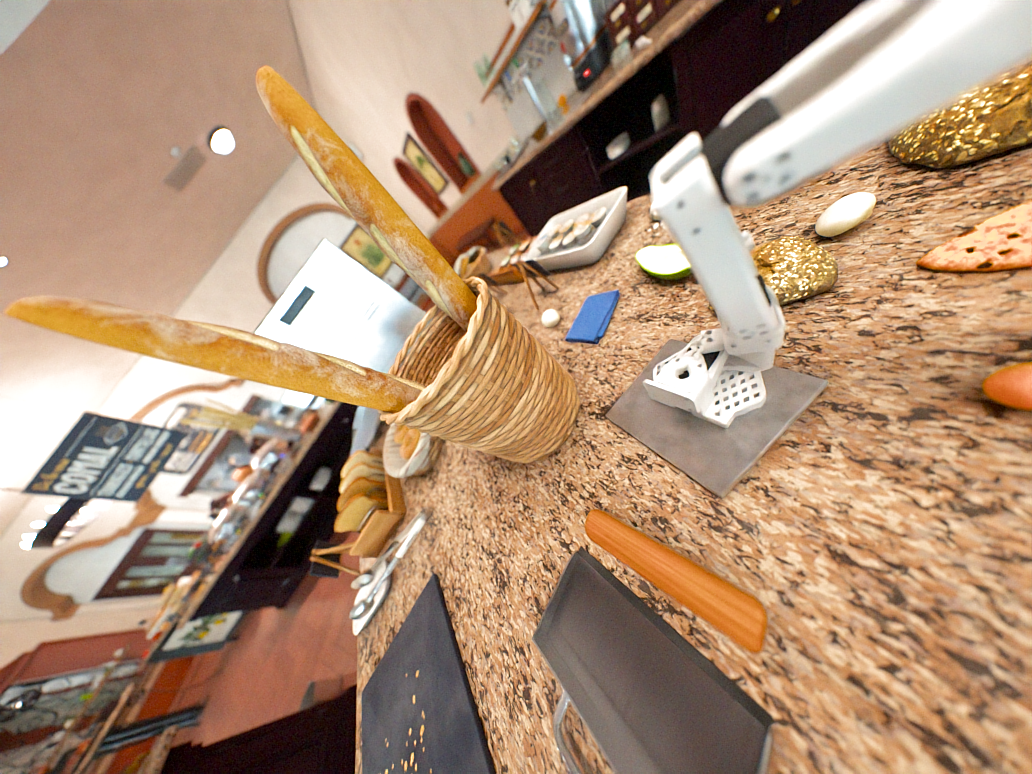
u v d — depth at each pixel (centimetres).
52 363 294.1
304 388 23.5
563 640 26.0
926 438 17.6
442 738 28.8
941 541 15.5
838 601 16.9
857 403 20.5
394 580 50.4
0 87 152.0
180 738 329.9
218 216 380.7
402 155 396.9
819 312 25.1
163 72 215.5
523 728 25.0
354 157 23.0
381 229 25.5
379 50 259.2
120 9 173.5
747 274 14.2
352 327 73.1
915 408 18.5
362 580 52.8
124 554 494.9
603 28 142.4
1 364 247.5
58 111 177.9
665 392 23.4
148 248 309.9
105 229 253.3
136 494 261.7
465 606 36.3
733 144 10.8
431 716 30.9
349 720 142.2
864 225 26.0
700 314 33.6
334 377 24.8
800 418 22.3
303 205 481.7
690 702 18.8
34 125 172.4
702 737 17.7
